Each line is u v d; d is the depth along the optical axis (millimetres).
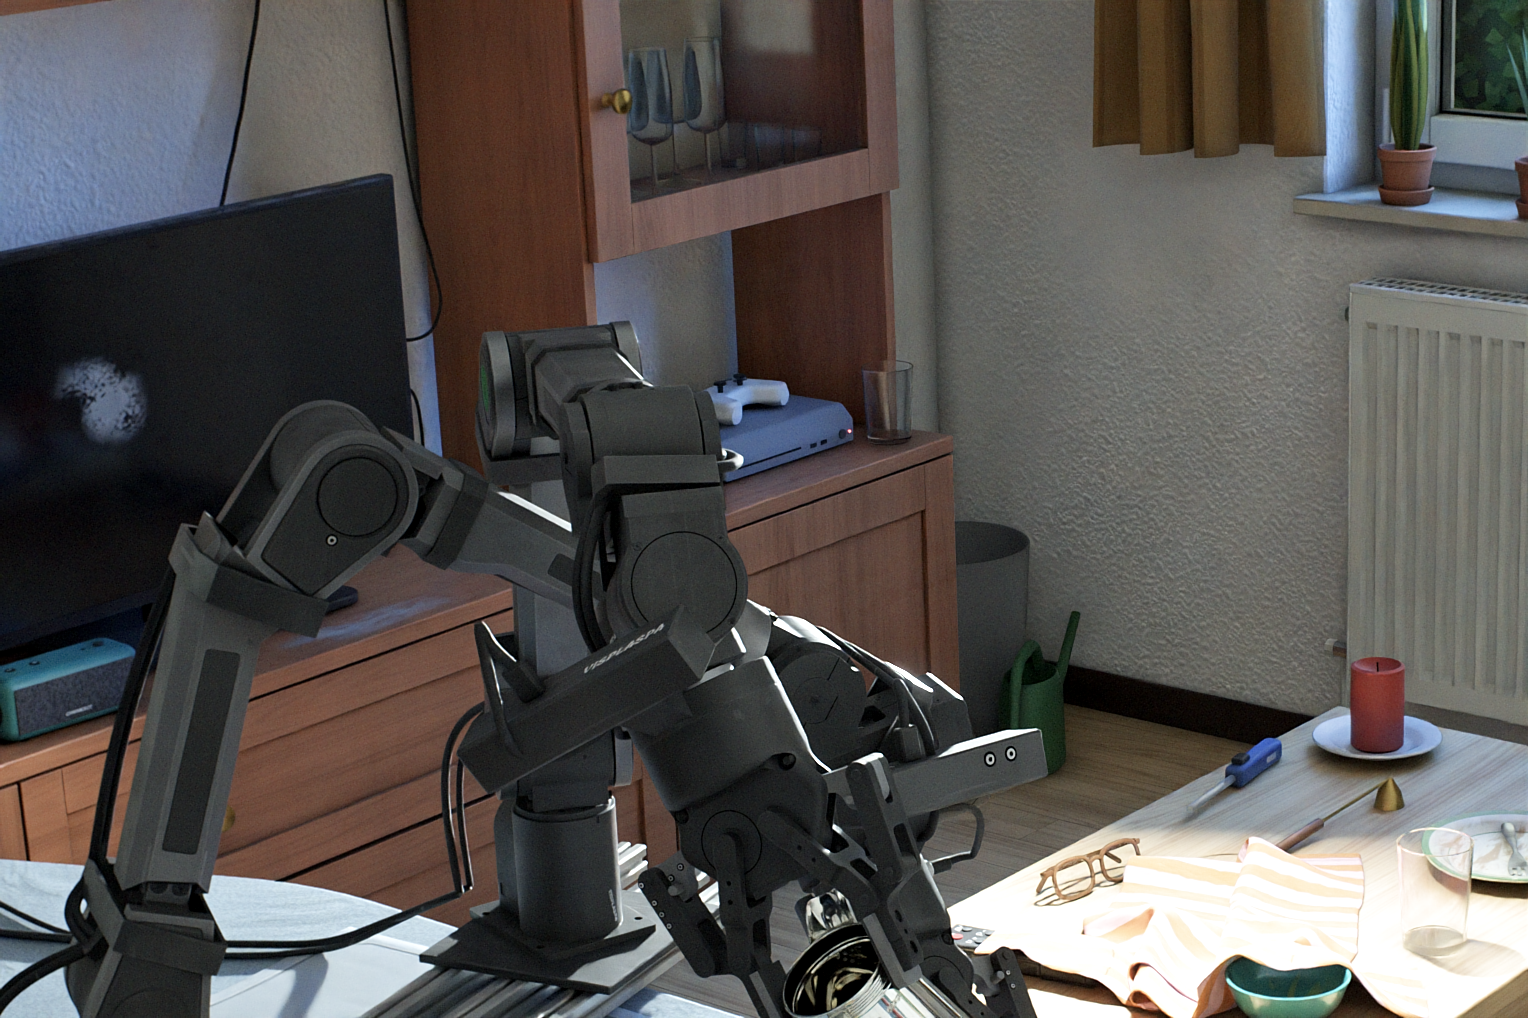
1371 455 4714
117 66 3925
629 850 2219
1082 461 5153
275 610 1617
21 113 3828
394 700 3897
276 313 3888
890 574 4616
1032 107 5036
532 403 1767
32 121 3842
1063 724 4993
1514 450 4569
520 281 4237
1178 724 5155
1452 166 4766
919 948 1560
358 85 4227
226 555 1608
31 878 2255
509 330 4273
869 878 1567
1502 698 4676
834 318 4722
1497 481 4598
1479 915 3252
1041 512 5229
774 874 1563
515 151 4182
